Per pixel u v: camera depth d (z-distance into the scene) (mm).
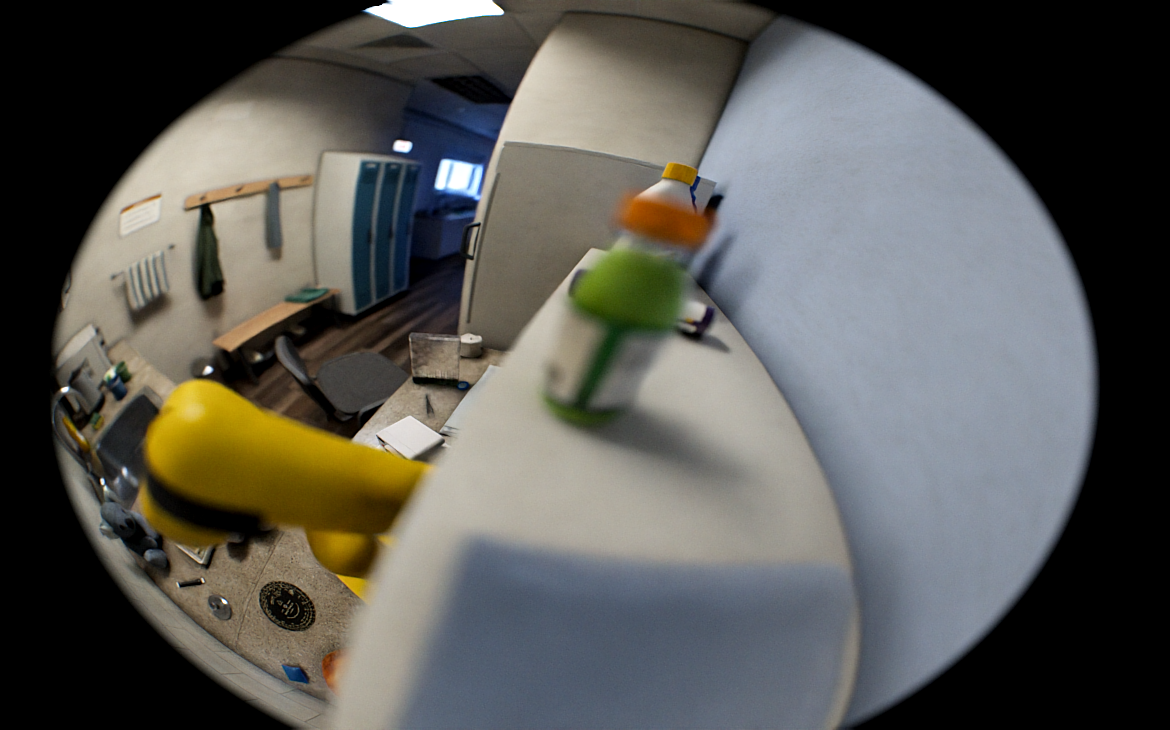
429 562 96
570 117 815
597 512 136
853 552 124
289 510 102
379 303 2878
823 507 160
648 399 222
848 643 60
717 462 181
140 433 352
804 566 99
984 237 51
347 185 1450
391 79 894
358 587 296
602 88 668
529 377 213
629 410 206
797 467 191
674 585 86
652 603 77
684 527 136
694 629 70
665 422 204
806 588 81
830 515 154
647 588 83
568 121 833
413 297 3141
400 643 59
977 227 53
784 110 264
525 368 220
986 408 70
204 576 174
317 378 1247
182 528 59
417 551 98
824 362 235
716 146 723
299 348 1990
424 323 2711
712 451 189
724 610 75
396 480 169
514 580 77
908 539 90
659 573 92
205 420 73
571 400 169
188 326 959
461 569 75
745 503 155
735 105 530
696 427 206
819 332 250
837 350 221
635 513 139
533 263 829
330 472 130
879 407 161
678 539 129
